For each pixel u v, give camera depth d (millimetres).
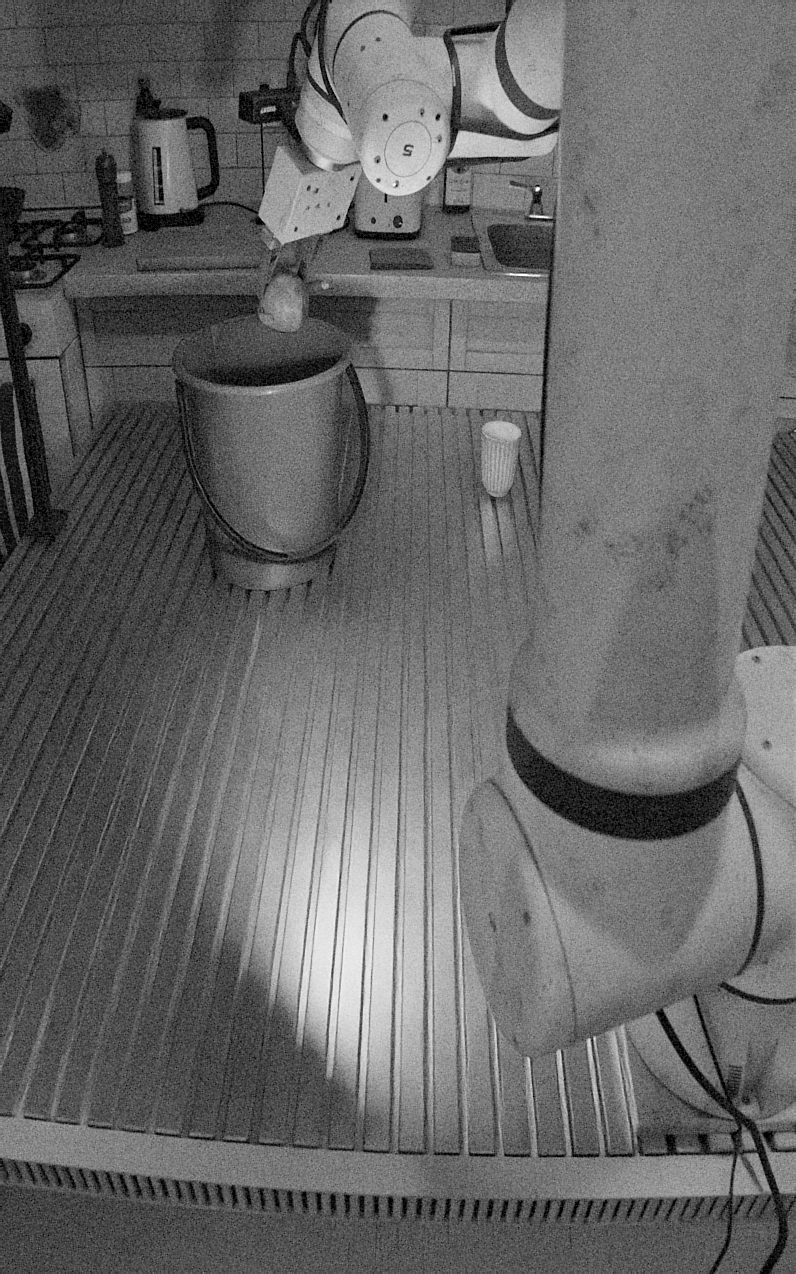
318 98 892
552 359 425
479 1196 629
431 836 905
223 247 1733
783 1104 651
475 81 795
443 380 1826
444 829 903
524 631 1165
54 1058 693
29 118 2060
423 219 2051
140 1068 693
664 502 393
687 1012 651
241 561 1200
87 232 1992
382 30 789
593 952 487
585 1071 703
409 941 799
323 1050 714
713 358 363
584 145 361
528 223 2050
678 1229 1047
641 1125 653
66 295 1684
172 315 1765
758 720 563
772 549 1352
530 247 2065
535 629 491
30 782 947
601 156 353
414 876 856
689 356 364
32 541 1314
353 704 1046
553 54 685
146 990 757
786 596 1250
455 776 979
